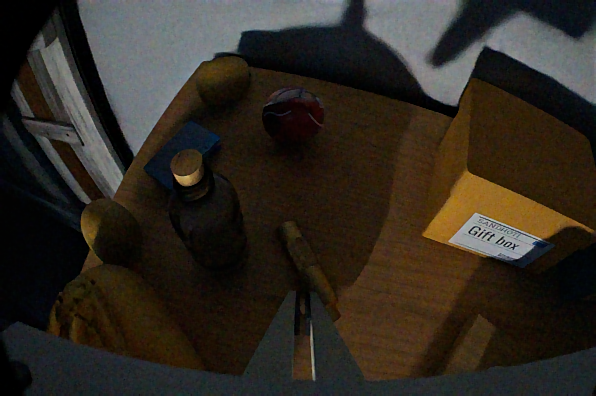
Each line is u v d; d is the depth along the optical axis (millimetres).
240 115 277
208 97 254
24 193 739
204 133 245
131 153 533
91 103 363
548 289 254
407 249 248
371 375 205
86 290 127
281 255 230
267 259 227
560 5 195
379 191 266
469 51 271
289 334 104
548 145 206
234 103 282
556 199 185
